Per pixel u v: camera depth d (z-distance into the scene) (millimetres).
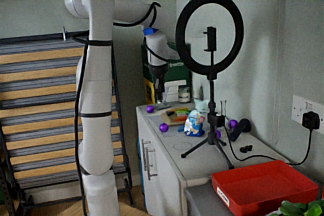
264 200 731
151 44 1020
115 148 1902
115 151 1908
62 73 1676
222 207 795
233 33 1300
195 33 1756
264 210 743
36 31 1894
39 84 1682
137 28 2028
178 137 1267
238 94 1335
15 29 1863
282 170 910
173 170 1011
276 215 621
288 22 936
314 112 862
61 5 1881
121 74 2098
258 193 837
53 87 1687
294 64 936
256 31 1121
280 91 976
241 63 1268
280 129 1058
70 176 1985
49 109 1719
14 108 1656
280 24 976
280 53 998
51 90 1690
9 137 1732
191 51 1869
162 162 1185
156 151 1284
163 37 1013
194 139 1234
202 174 965
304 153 947
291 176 871
